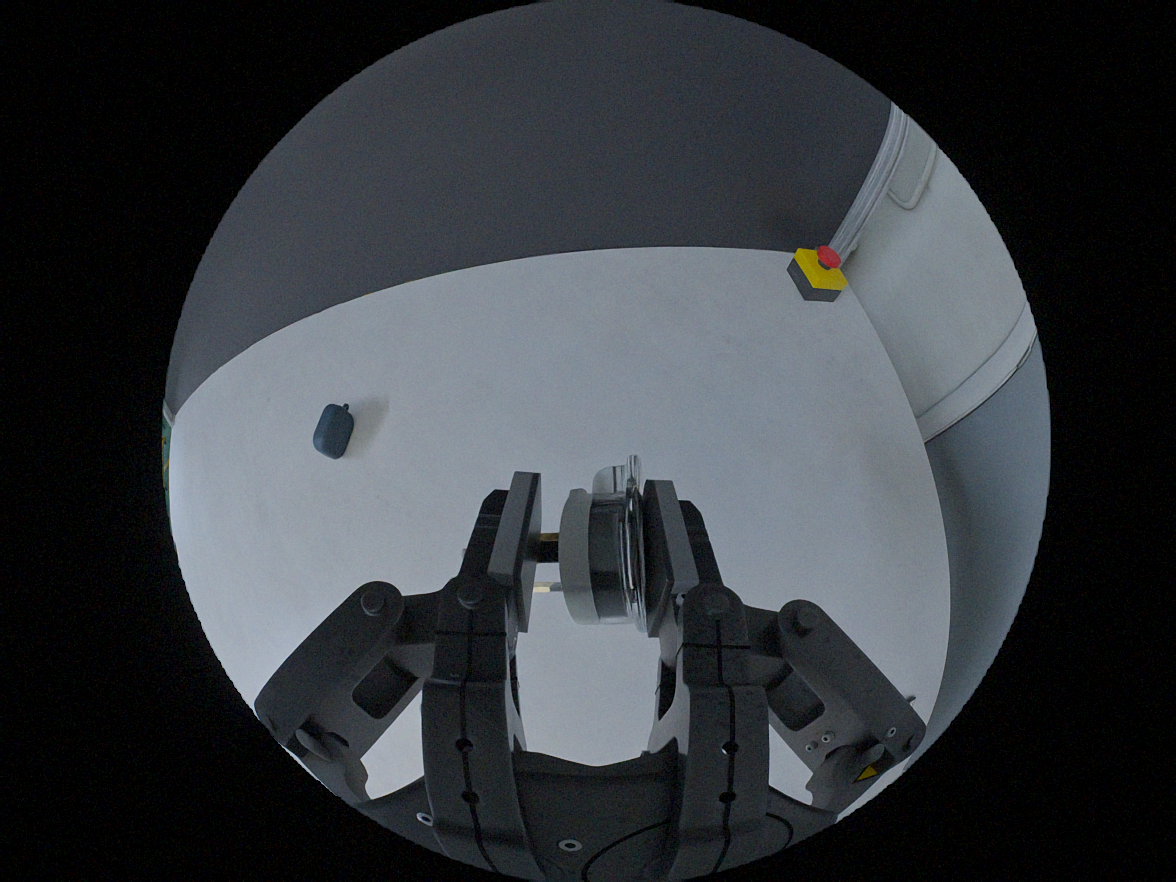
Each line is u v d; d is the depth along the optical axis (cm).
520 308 45.0
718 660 5.4
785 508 38.2
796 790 24.2
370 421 38.3
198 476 31.2
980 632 32.2
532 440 39.0
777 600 34.6
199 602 20.0
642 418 40.7
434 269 45.6
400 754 24.5
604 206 42.5
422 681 6.2
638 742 28.5
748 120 29.6
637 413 40.9
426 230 38.9
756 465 39.8
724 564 35.7
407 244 39.8
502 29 12.5
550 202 40.3
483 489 36.8
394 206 33.4
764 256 52.9
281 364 40.2
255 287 31.3
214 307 26.2
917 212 43.3
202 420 34.9
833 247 51.4
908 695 28.6
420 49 10.3
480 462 37.7
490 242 44.2
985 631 29.8
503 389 40.8
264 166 10.7
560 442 39.1
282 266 31.9
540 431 39.4
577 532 9.2
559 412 40.3
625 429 40.1
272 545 31.3
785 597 34.7
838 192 40.0
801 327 47.8
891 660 31.4
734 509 37.8
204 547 27.0
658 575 7.8
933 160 23.1
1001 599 27.4
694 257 50.8
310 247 32.3
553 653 31.6
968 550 46.5
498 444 38.5
